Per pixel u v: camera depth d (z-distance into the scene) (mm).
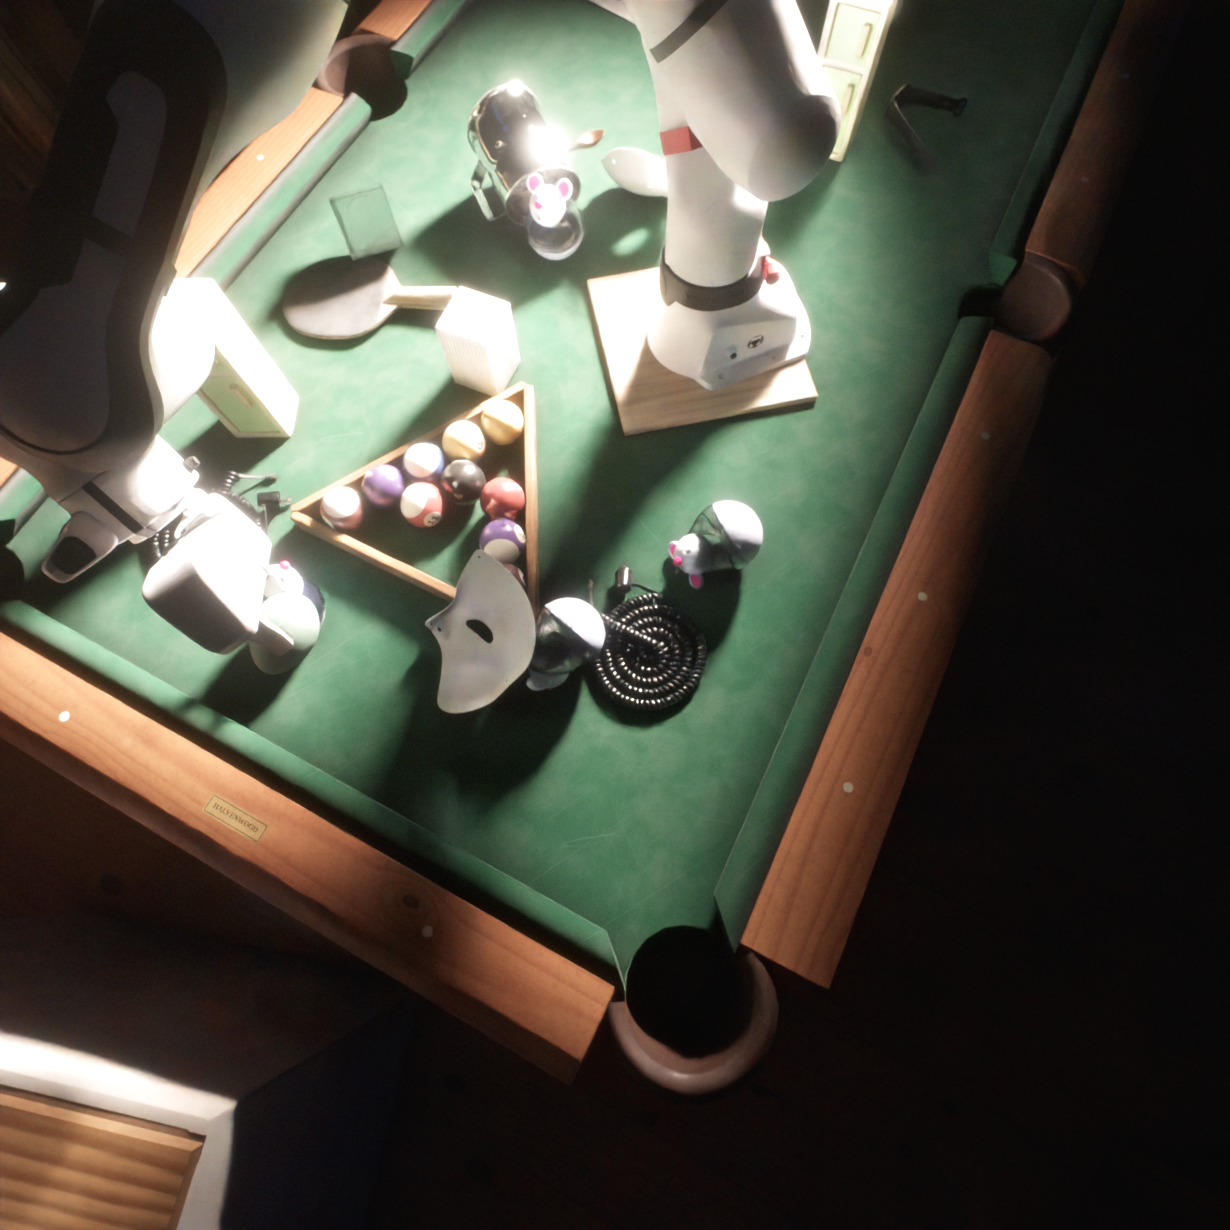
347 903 692
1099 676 1569
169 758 745
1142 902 1413
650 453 909
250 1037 917
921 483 835
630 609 830
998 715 1546
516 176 937
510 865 745
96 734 756
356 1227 1220
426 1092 1336
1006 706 1553
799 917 677
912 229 1024
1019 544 1681
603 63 1160
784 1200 1265
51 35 1539
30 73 1530
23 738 766
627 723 792
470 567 773
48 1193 643
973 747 1525
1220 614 1610
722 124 589
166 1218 634
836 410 923
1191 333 1872
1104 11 1108
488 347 850
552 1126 1312
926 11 1183
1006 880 1434
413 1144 1308
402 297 976
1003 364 885
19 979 966
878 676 755
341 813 725
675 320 873
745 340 894
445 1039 1365
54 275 363
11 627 804
